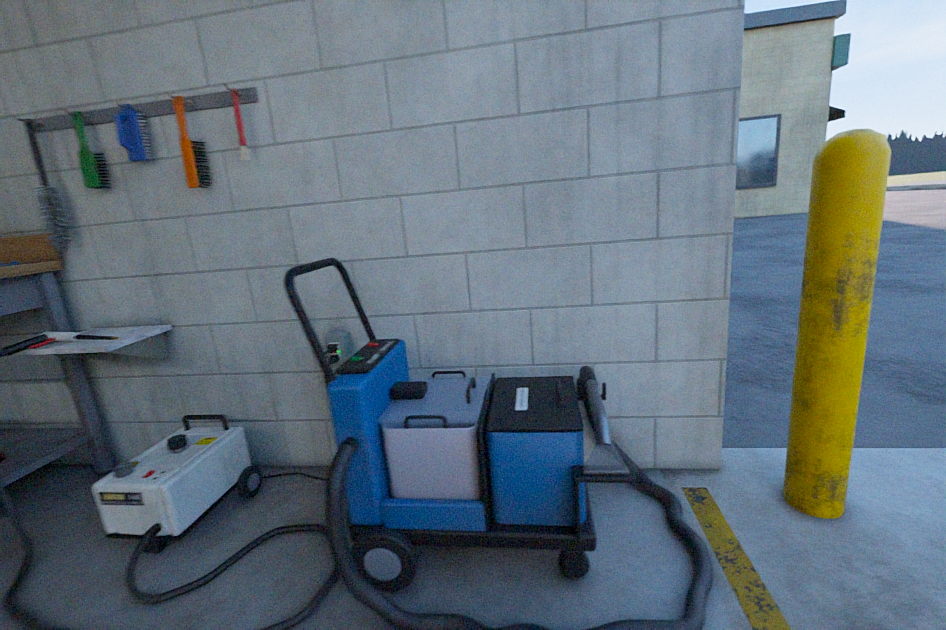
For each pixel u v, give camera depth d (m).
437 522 1.106
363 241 1.495
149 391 1.779
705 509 1.329
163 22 1.414
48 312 1.663
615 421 1.521
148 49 1.442
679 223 1.336
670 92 1.255
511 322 1.489
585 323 1.453
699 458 1.509
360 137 1.412
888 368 2.172
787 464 1.319
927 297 3.306
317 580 1.194
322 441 1.717
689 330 1.409
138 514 1.302
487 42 1.292
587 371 1.289
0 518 1.595
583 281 1.420
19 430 1.859
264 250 1.556
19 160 1.610
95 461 1.811
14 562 1.365
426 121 1.371
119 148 1.541
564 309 1.452
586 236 1.385
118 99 1.498
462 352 1.541
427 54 1.323
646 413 1.498
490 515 1.125
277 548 1.325
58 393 1.851
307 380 1.660
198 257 1.600
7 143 1.600
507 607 1.064
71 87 1.512
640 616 1.012
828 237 1.103
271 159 1.472
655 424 1.503
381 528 1.113
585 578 1.126
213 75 1.432
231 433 1.553
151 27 1.423
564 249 1.404
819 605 1.000
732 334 2.869
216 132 1.477
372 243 1.492
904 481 1.374
